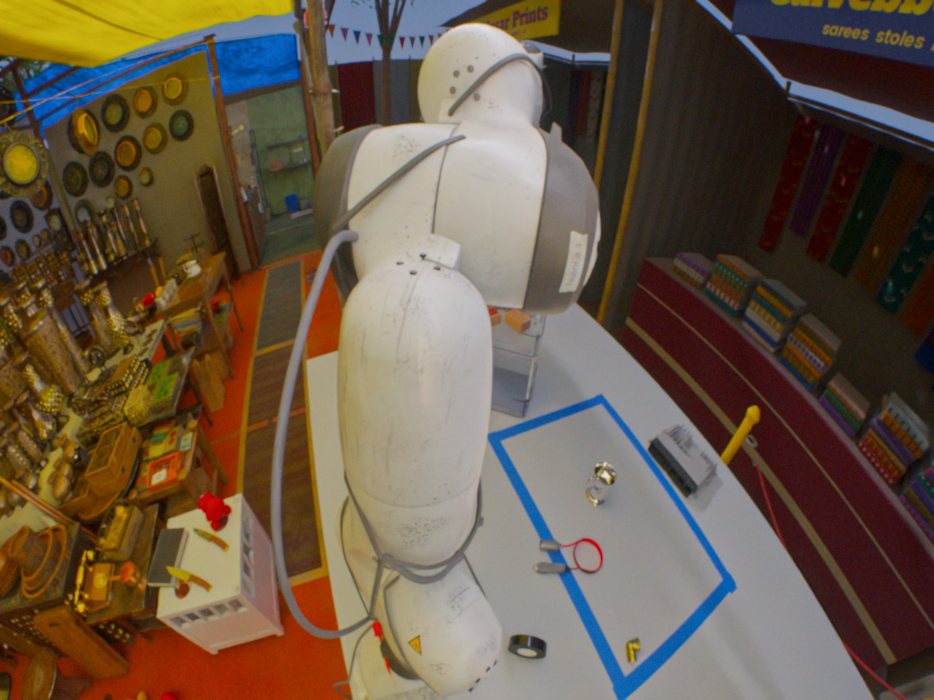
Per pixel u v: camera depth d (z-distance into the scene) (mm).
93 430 1350
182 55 2175
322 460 930
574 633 643
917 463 787
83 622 962
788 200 2099
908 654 672
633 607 665
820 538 1272
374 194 173
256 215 4254
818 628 536
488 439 974
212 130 2776
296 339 167
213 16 1778
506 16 2400
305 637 1422
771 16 653
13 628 808
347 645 635
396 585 329
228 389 2532
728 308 1799
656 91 1566
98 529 1551
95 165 2185
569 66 4293
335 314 3186
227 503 1331
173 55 2106
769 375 1521
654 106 1640
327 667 1345
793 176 1935
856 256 1576
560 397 1087
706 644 587
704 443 964
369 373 166
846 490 1087
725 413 1926
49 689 767
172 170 2807
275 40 2588
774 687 487
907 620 700
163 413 1549
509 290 206
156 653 1265
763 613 601
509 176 167
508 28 2463
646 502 833
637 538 770
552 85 4501
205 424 2284
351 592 706
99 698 1043
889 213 1164
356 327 164
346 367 177
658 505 826
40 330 1067
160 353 3005
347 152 181
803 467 1369
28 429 1048
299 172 5896
